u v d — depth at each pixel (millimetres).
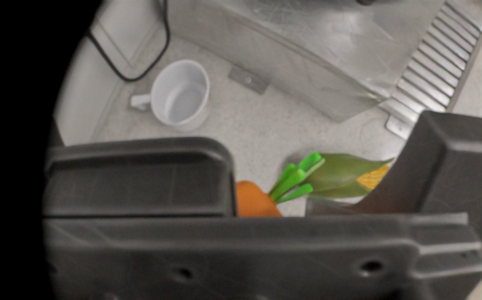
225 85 388
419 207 61
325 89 373
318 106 442
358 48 319
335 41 306
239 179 413
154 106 277
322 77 342
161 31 321
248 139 414
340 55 310
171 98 343
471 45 565
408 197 63
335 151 478
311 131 458
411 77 498
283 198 151
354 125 489
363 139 498
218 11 253
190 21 286
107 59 202
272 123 429
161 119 280
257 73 395
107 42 204
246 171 417
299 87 396
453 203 62
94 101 239
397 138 525
